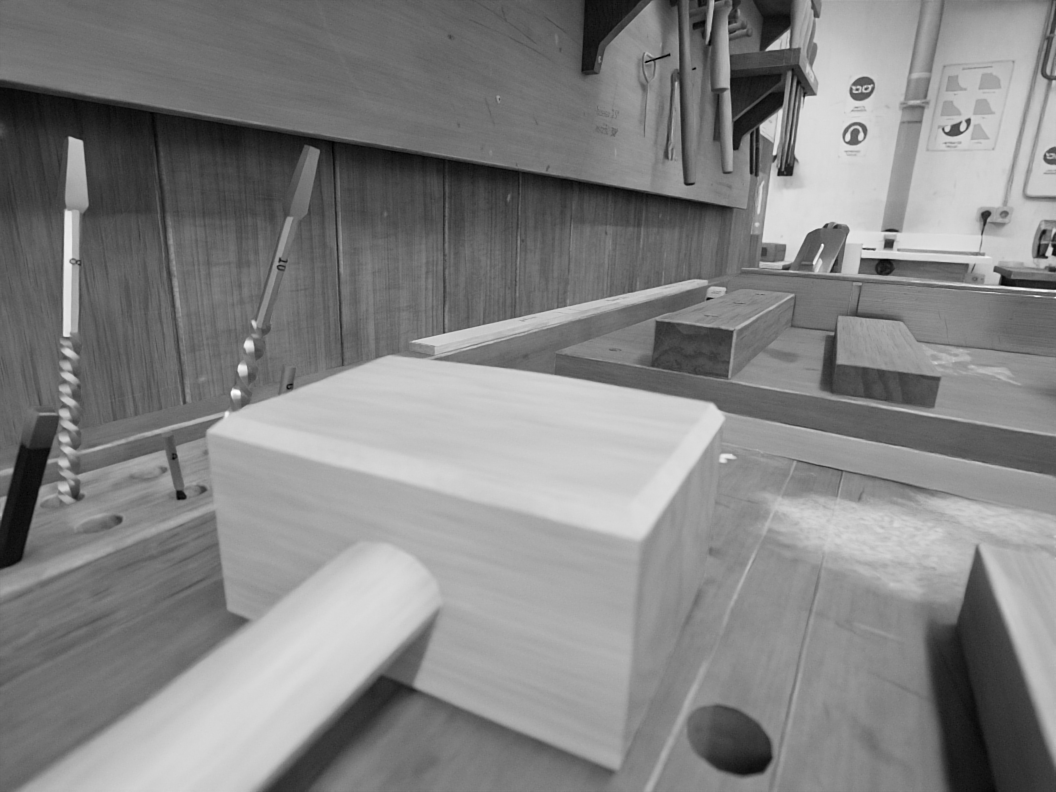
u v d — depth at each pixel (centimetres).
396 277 56.7
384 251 54.8
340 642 10.6
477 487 12.1
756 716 13.9
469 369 20.6
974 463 25.6
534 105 65.3
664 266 123.5
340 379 18.8
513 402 17.1
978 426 25.2
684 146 93.9
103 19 30.0
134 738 8.2
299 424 14.6
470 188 64.2
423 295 60.5
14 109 30.5
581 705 12.0
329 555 14.1
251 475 14.6
